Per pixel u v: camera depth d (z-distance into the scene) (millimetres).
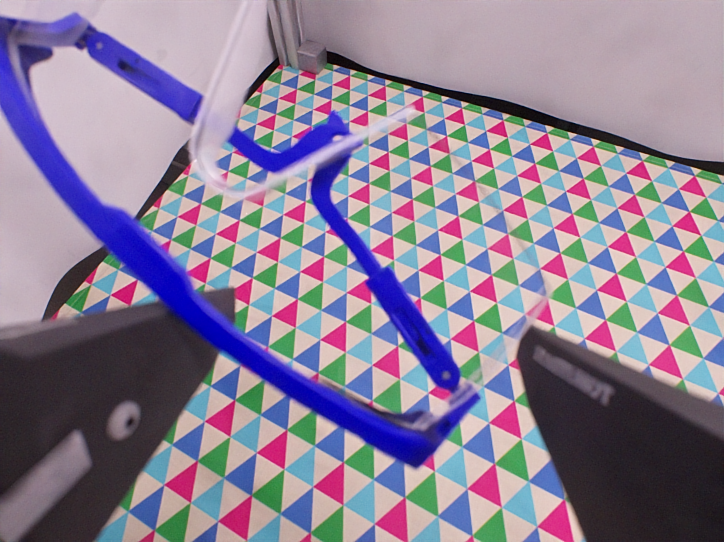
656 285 356
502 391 319
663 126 409
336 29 508
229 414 321
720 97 364
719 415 55
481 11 405
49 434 54
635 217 391
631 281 359
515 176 423
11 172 303
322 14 499
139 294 377
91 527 65
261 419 318
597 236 383
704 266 363
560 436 79
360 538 277
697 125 392
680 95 380
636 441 61
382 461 299
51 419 54
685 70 363
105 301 375
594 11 363
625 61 382
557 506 280
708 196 399
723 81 354
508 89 466
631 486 61
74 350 56
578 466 73
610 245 378
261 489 294
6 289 334
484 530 276
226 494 294
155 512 290
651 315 343
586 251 376
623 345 332
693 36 342
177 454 308
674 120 399
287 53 518
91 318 67
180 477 300
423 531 277
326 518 283
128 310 74
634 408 62
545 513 279
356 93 497
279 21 479
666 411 56
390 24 456
